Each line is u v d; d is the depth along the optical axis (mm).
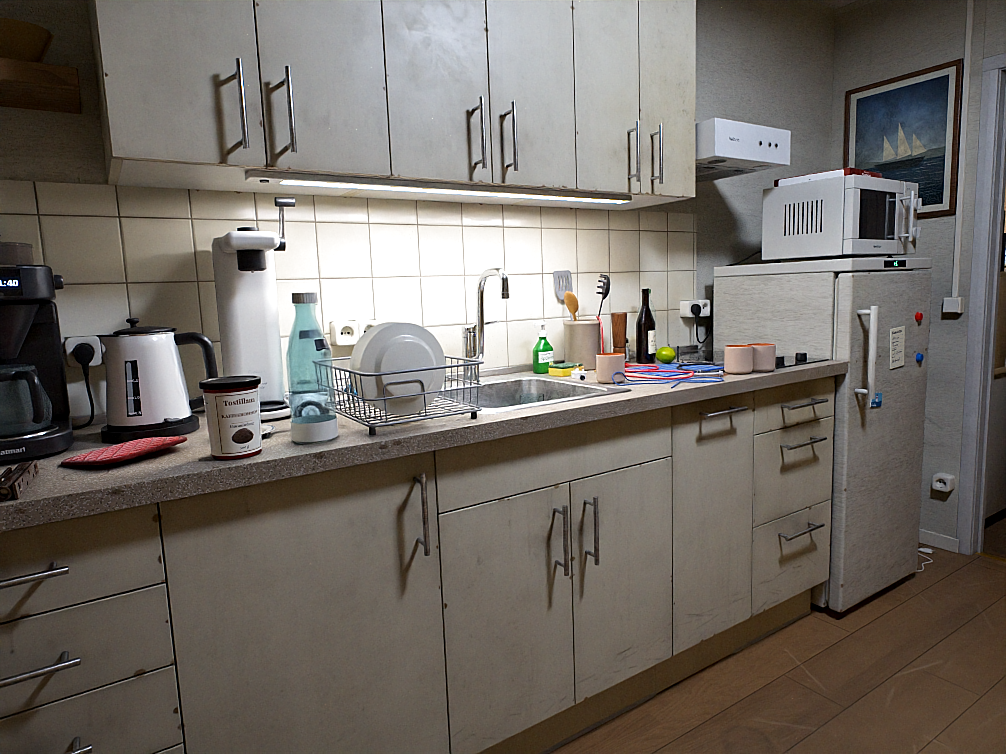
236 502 1083
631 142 1835
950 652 1974
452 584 1336
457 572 1340
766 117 2679
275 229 1626
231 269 1451
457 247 1918
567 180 1721
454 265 1918
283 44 1295
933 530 2750
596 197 1823
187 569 1050
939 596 2319
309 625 1173
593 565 1555
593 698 1686
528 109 1632
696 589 1781
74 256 1399
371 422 1349
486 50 1551
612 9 1755
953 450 2654
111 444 1231
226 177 1385
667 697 1811
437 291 1894
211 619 1077
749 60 2588
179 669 1056
